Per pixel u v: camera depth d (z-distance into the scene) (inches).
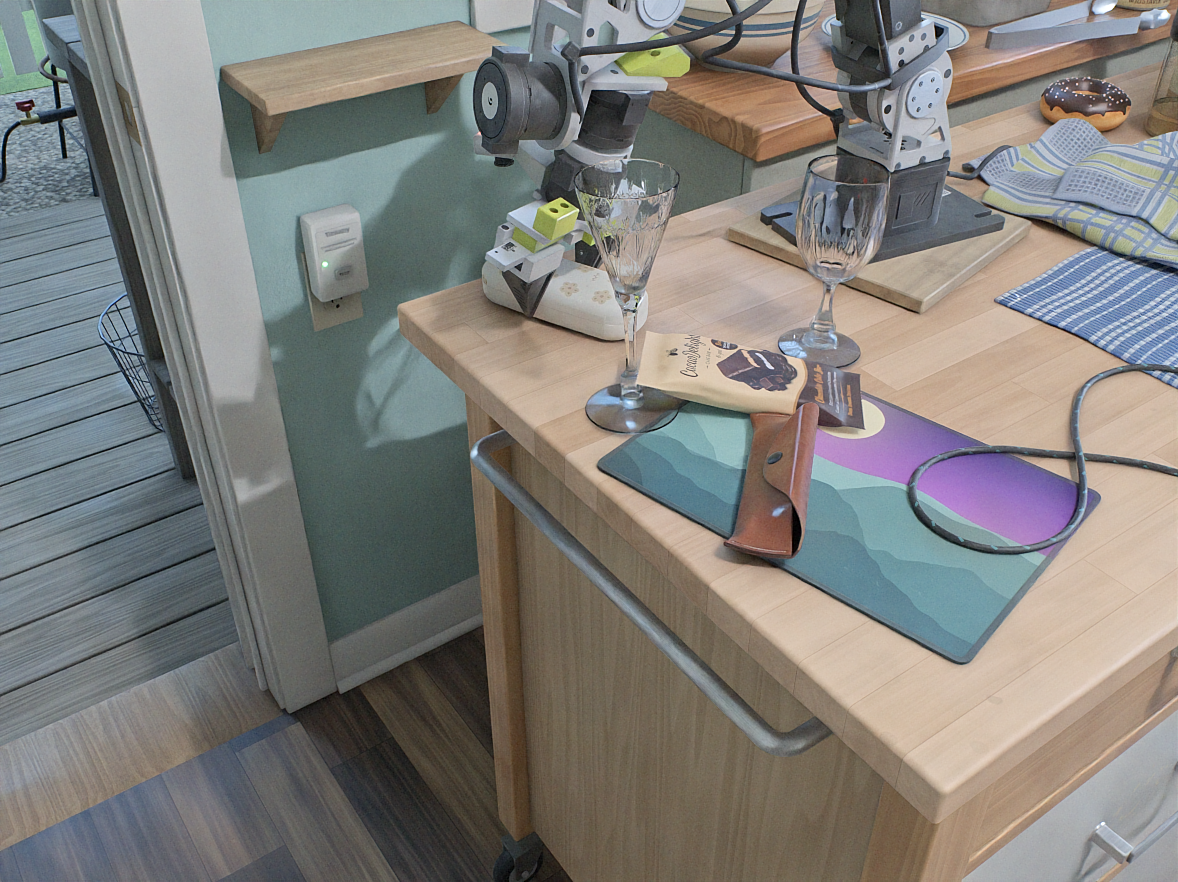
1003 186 47.13
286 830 63.68
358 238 55.13
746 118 51.78
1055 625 27.98
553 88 32.81
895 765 25.14
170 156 48.96
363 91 47.85
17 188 132.11
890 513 31.17
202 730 68.96
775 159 53.33
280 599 65.16
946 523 30.85
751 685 34.92
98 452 91.66
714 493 31.81
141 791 65.68
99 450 91.73
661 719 41.04
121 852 62.50
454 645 74.96
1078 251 44.02
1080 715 27.02
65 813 64.36
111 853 62.45
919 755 24.81
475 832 63.66
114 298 111.41
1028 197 46.52
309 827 63.84
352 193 55.71
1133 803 40.23
